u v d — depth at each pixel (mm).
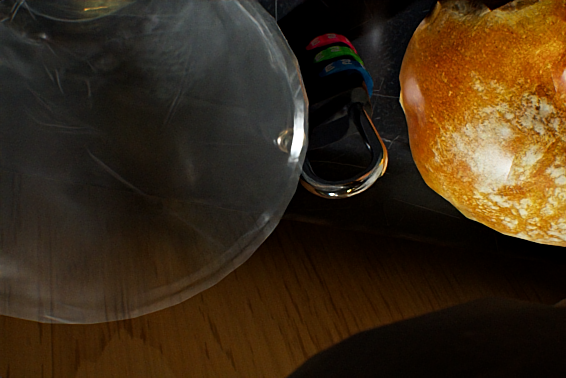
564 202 237
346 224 305
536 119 231
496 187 240
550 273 379
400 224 310
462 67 236
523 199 240
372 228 309
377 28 264
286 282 309
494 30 231
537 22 227
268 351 277
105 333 259
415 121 255
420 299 329
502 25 230
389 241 355
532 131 231
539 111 231
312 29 254
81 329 256
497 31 230
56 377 238
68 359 245
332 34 248
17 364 237
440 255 360
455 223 315
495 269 366
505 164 235
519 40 228
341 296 314
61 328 254
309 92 230
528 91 231
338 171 291
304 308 301
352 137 285
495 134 233
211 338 273
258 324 286
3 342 242
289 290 306
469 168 241
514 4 230
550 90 231
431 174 258
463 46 236
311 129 230
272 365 273
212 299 288
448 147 243
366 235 352
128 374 249
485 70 232
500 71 230
